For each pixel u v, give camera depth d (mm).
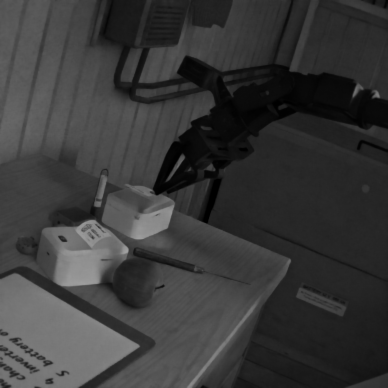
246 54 2454
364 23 2687
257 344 2603
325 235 2496
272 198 2543
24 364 699
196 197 2563
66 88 1367
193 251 1108
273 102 827
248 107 784
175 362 794
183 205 2447
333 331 2567
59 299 845
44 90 1291
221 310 947
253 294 1021
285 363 2522
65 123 1421
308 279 2560
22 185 1164
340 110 702
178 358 804
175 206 2363
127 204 1085
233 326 913
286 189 2514
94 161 1634
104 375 725
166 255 1066
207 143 761
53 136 1394
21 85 1210
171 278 997
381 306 2472
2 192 1112
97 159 1636
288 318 2627
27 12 1134
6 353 707
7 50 1126
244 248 1178
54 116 1366
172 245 1107
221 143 799
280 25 2746
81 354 748
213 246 1150
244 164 2555
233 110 809
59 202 1141
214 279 1033
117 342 792
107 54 1473
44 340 752
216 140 839
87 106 1483
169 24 1456
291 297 2602
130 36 1355
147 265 866
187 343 841
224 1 1739
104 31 1381
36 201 1118
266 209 2562
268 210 2559
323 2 2713
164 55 1778
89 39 1377
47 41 1231
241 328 947
